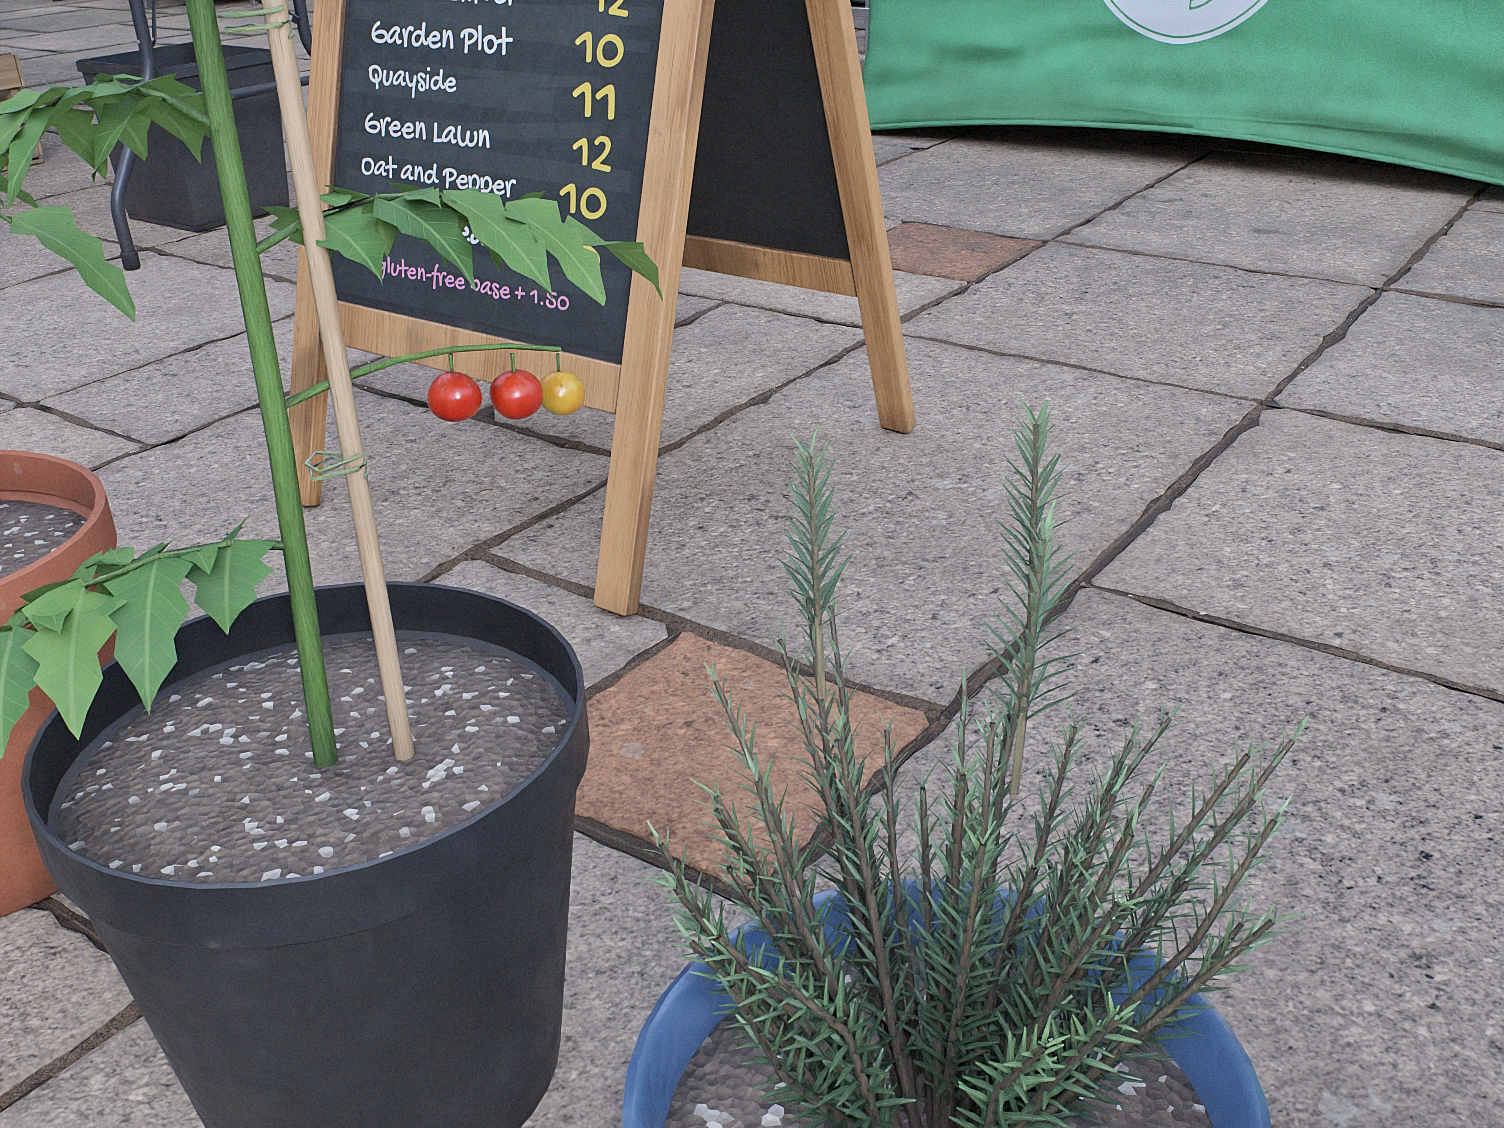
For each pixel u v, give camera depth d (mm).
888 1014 600
